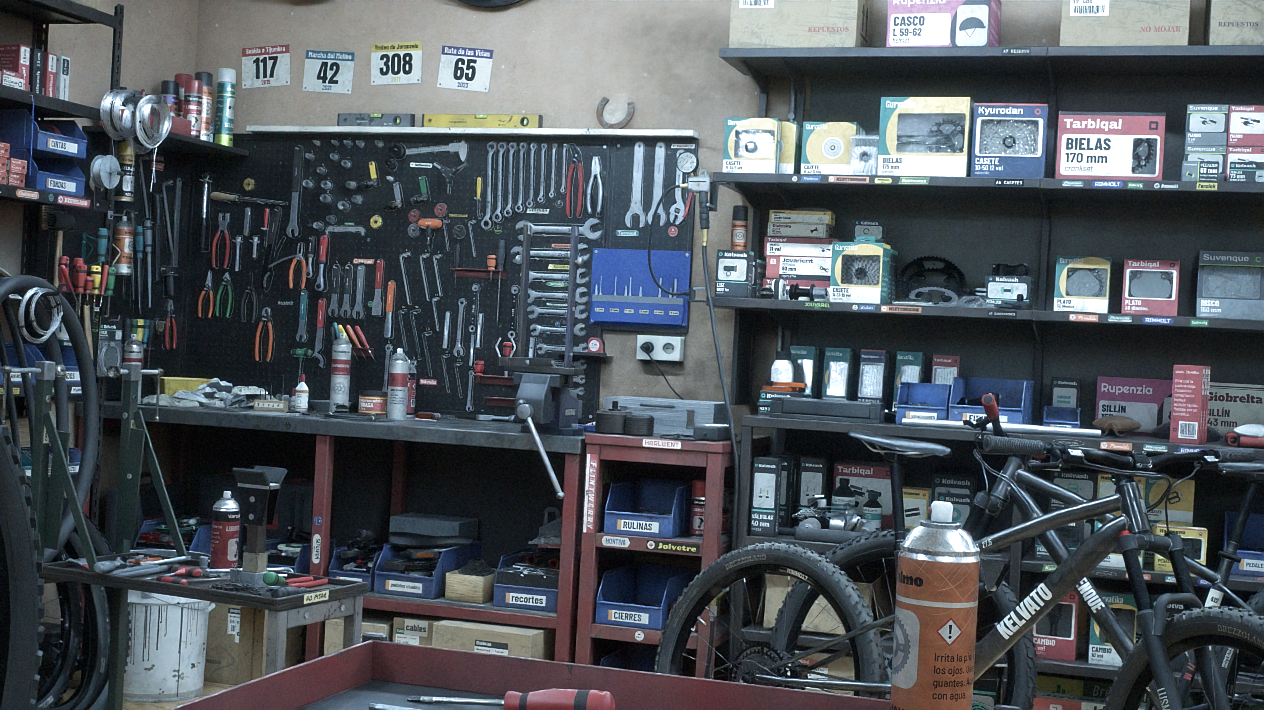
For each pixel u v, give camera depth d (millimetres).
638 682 1553
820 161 5128
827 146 5121
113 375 4037
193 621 5051
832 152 5117
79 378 5020
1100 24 4754
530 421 4842
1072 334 5095
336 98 5897
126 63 5674
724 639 4955
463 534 5541
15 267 5171
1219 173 4758
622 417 4942
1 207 5094
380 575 5153
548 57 5646
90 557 3746
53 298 4384
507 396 5662
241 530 5692
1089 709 4604
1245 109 4738
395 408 5388
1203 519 4971
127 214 5686
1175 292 4878
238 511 3905
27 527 1669
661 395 5510
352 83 5877
